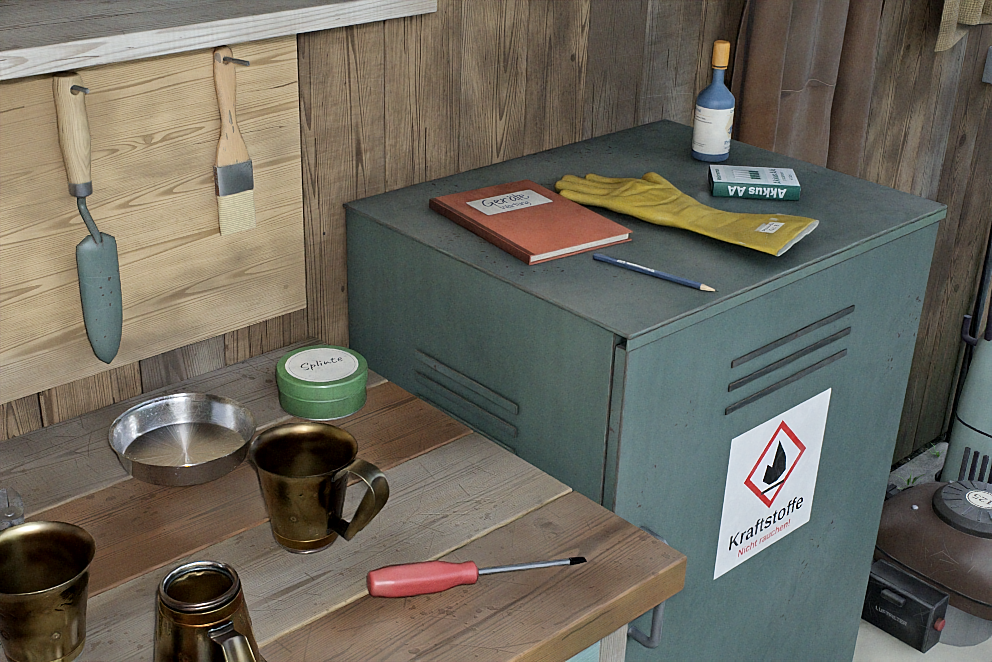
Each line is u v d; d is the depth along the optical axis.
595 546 1.232
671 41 1.909
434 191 1.625
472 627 1.118
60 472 1.321
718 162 1.766
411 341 1.556
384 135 1.601
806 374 1.544
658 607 1.423
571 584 1.178
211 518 1.255
